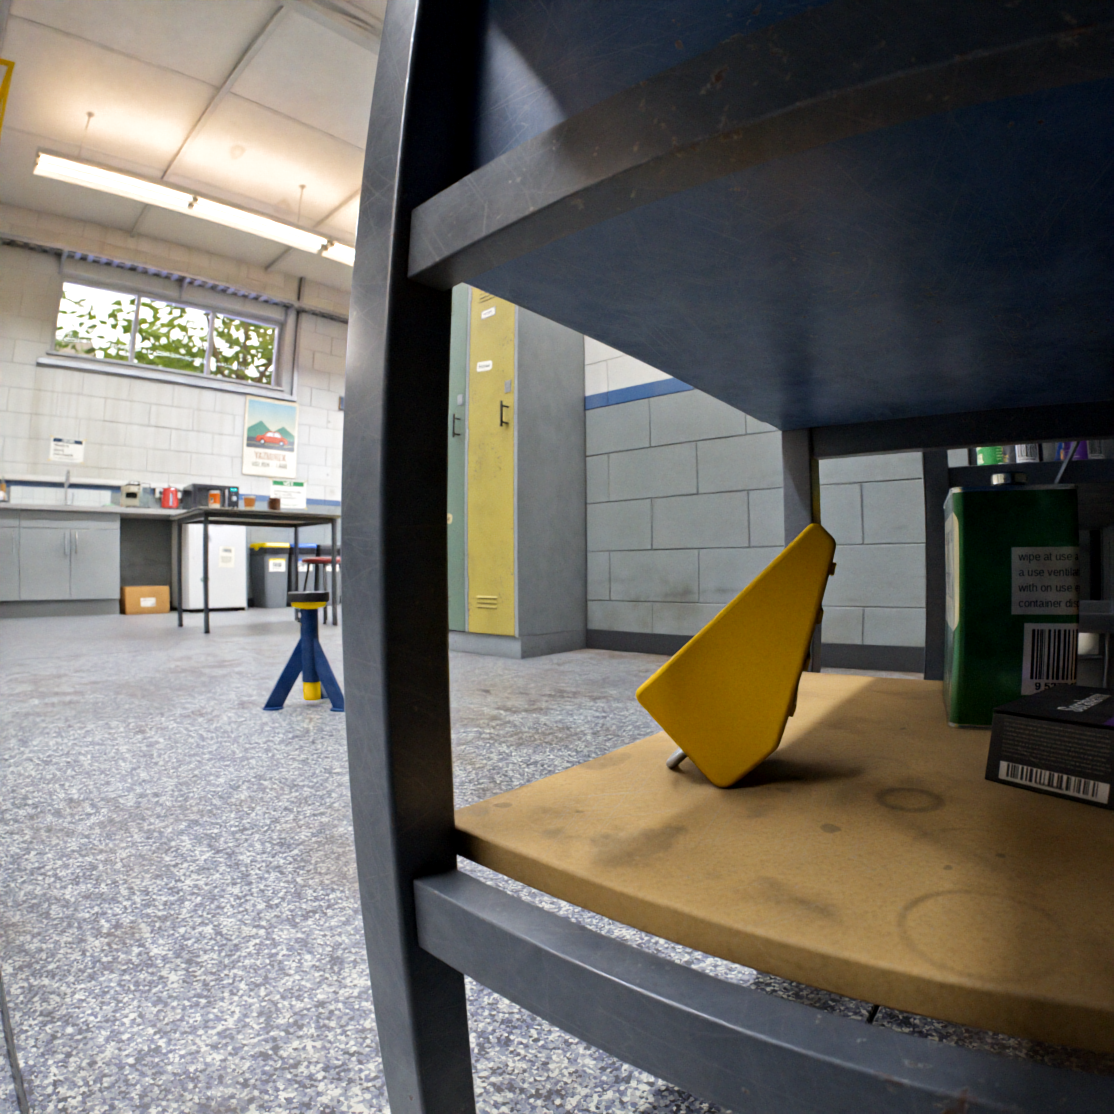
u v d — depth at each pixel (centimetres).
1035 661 40.5
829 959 17.8
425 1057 27.2
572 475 273.1
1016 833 24.4
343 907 58.1
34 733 108.3
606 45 23.4
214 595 505.7
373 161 28.4
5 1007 33.1
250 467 586.9
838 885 22.3
